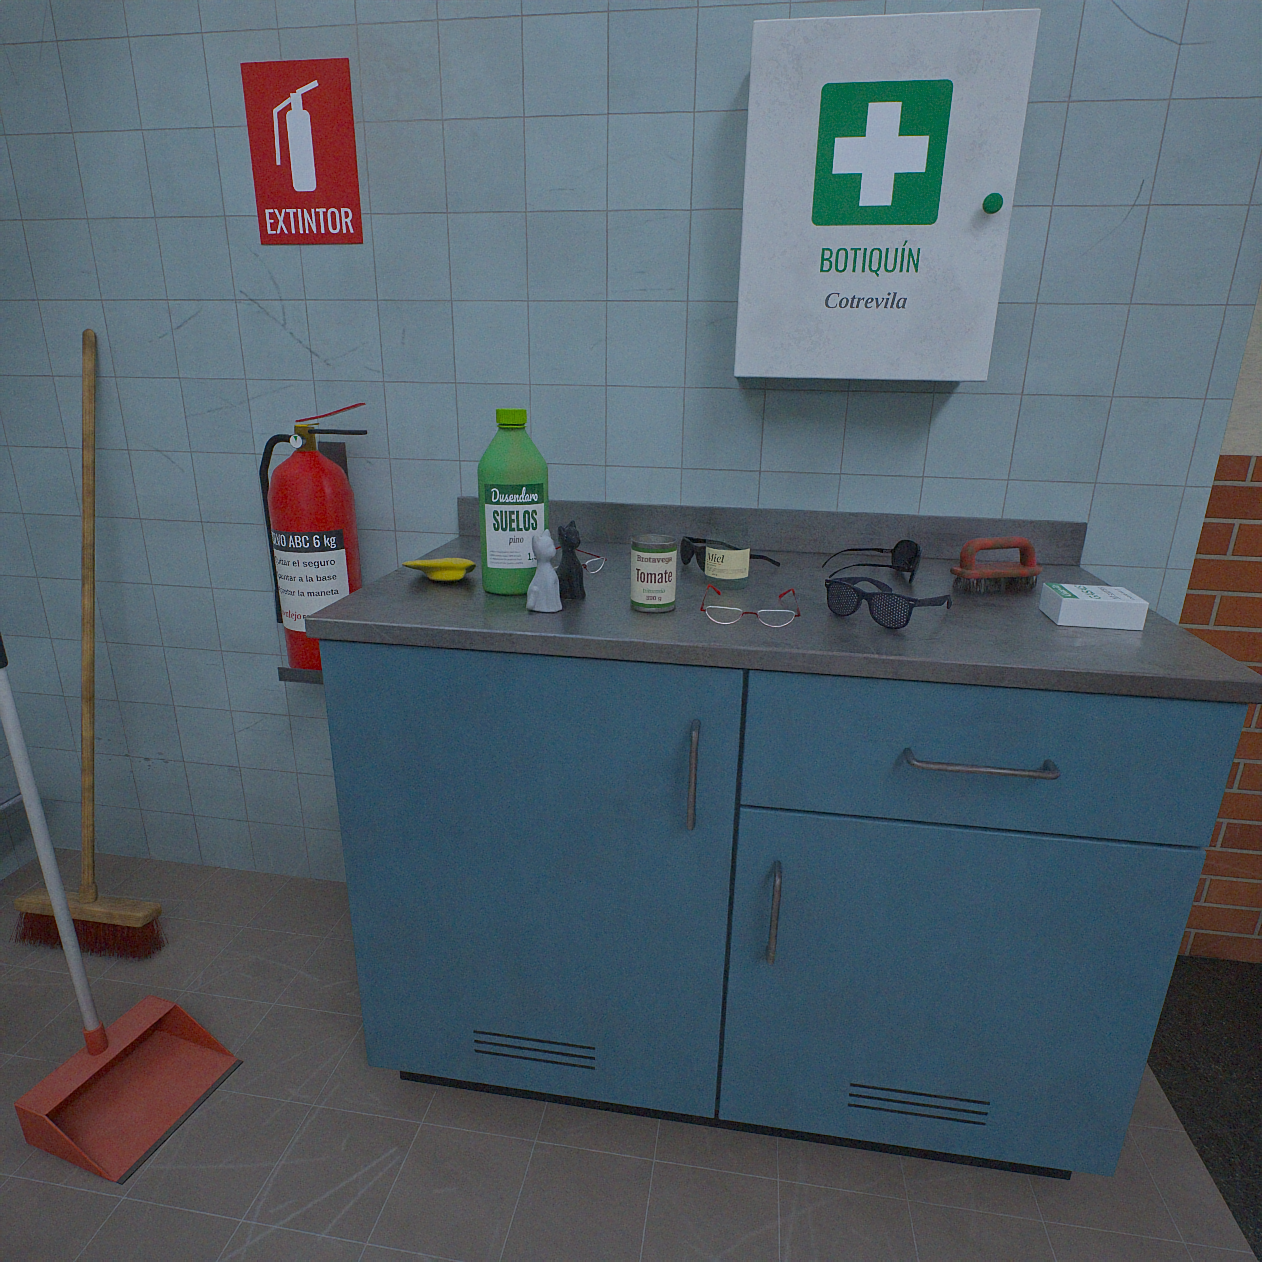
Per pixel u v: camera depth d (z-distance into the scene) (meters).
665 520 1.538
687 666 1.011
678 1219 1.186
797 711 1.006
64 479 1.732
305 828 1.924
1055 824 0.998
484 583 1.192
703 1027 1.184
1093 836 0.996
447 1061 1.287
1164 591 1.449
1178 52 1.205
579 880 1.137
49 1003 1.565
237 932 1.774
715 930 1.127
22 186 1.547
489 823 1.131
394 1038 1.290
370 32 1.369
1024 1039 1.103
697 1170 1.260
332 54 1.389
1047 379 1.372
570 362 1.488
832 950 1.107
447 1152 1.282
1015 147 1.139
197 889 1.918
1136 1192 1.235
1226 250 1.273
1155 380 1.346
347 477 1.624
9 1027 1.506
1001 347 1.368
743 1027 1.173
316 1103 1.363
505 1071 1.274
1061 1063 1.106
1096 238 1.296
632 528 1.553
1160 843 0.997
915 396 1.413
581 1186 1.232
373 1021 1.285
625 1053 1.223
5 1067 1.419
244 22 1.395
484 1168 1.257
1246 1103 1.395
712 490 1.521
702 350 1.445
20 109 1.502
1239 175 1.240
